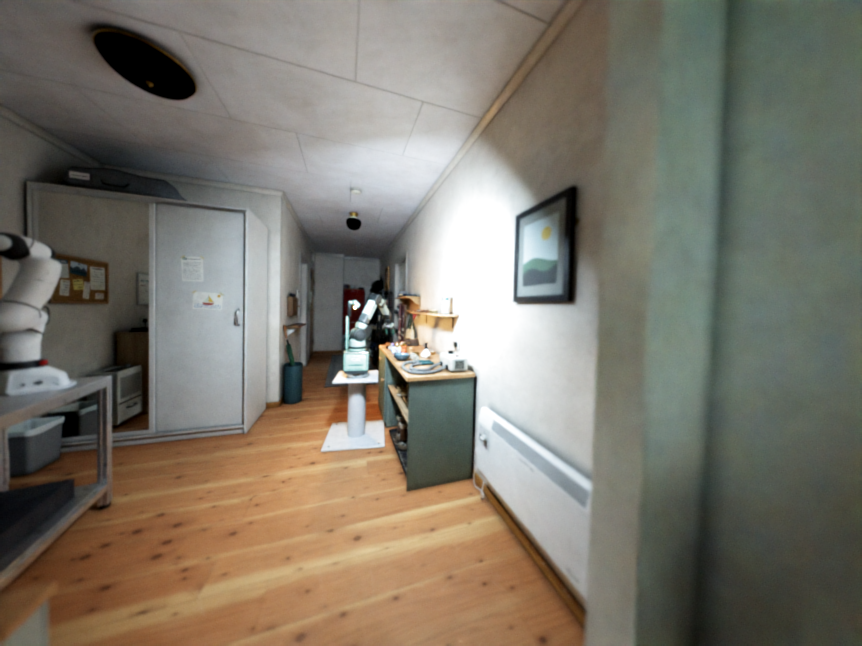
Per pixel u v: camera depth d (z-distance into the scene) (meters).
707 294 0.631
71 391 1.209
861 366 0.456
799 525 0.515
